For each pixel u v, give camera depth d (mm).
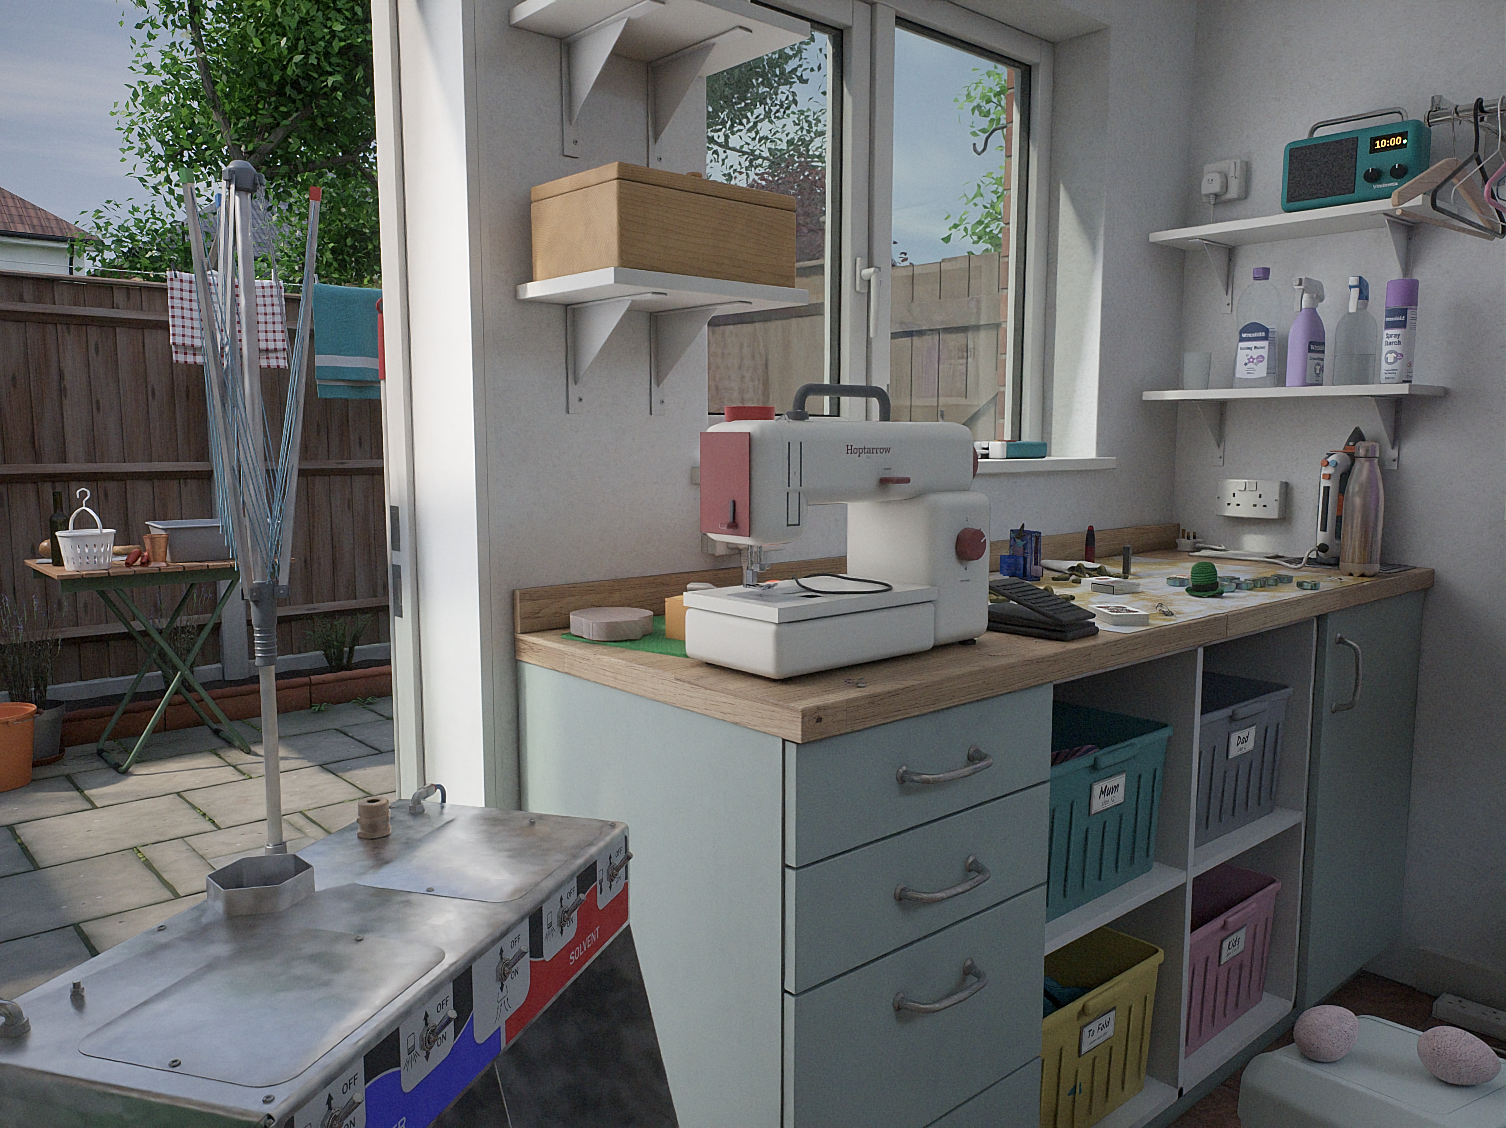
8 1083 611
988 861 1389
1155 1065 1857
